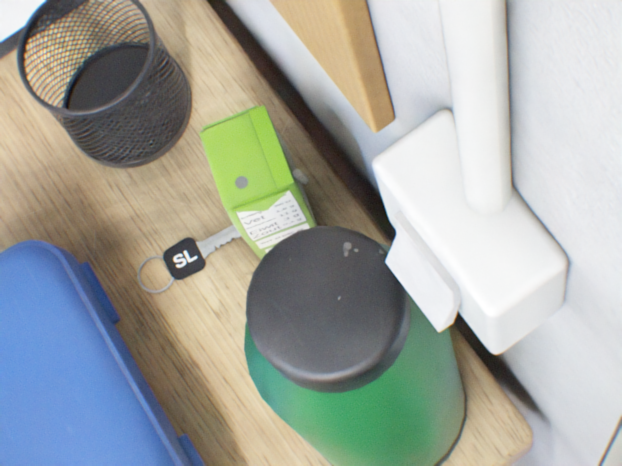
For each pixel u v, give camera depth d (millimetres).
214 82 887
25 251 797
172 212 867
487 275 464
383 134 674
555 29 316
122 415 759
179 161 876
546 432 871
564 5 299
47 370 773
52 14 915
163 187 873
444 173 476
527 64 358
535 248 464
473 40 332
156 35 800
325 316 552
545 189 433
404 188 477
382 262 555
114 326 808
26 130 898
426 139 481
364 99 567
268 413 824
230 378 833
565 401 701
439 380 613
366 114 587
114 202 875
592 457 746
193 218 864
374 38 522
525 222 467
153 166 878
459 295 488
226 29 897
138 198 873
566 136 369
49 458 759
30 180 888
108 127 886
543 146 399
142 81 789
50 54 850
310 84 809
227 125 749
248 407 826
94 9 915
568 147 374
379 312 550
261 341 554
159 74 813
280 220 775
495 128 392
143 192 874
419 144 480
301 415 602
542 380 730
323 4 502
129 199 874
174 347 843
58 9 915
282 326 554
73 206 878
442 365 609
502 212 470
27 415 767
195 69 892
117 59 899
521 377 804
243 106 880
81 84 898
